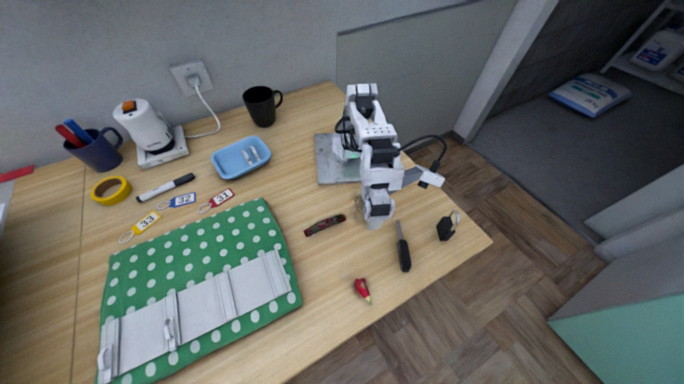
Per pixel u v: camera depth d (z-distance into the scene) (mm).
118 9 539
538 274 1215
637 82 2257
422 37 1020
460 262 509
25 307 458
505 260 1258
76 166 668
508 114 1975
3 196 608
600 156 1697
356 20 827
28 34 502
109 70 605
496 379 971
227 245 485
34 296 469
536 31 1192
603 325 834
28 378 395
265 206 544
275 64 798
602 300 882
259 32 709
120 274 455
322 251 523
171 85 694
